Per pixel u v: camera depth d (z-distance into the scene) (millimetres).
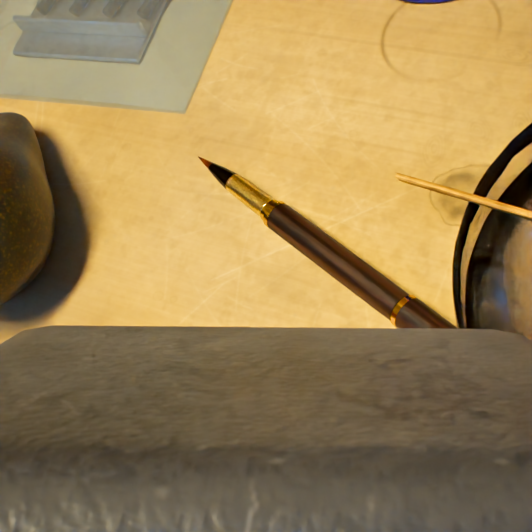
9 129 485
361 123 465
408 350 55
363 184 449
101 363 50
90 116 521
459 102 453
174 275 460
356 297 425
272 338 59
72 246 486
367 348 56
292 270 441
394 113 461
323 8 503
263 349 55
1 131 480
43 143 523
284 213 441
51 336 59
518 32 460
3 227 435
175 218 474
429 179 440
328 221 447
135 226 480
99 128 515
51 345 56
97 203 493
